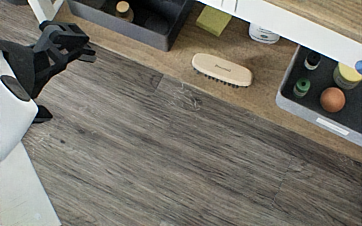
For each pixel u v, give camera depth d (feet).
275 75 4.710
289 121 4.592
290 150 5.192
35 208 5.016
